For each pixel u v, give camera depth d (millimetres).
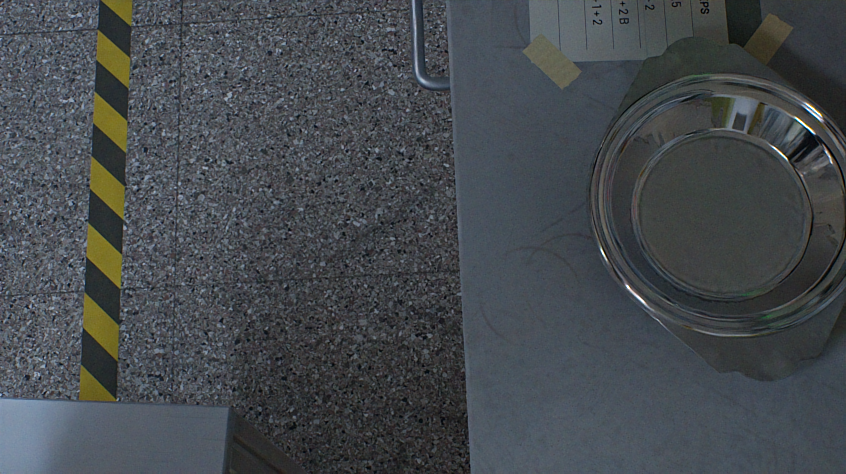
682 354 693
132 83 1724
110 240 1649
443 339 1583
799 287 686
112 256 1641
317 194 1656
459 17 769
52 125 1709
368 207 1647
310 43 1730
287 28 1740
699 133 734
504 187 731
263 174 1670
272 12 1749
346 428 1552
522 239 720
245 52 1731
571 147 737
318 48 1727
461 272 716
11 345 1609
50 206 1670
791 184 721
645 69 725
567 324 702
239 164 1676
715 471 671
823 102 738
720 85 719
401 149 1672
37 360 1601
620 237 695
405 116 1687
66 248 1649
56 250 1649
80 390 1584
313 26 1739
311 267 1623
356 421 1554
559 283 710
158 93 1717
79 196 1673
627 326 700
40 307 1624
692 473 671
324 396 1567
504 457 679
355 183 1659
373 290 1609
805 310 671
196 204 1660
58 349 1604
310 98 1703
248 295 1615
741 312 679
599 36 759
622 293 706
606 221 695
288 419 1559
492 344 700
